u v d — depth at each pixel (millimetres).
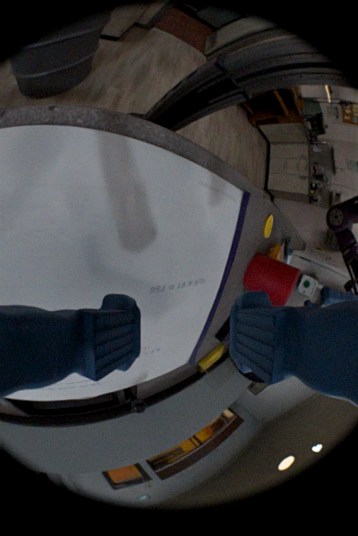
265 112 1102
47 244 72
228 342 396
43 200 62
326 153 1109
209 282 180
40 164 52
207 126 1118
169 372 244
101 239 92
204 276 170
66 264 83
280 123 1089
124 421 183
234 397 268
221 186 137
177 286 149
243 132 1416
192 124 1032
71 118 53
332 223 244
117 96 615
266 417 1662
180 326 181
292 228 443
